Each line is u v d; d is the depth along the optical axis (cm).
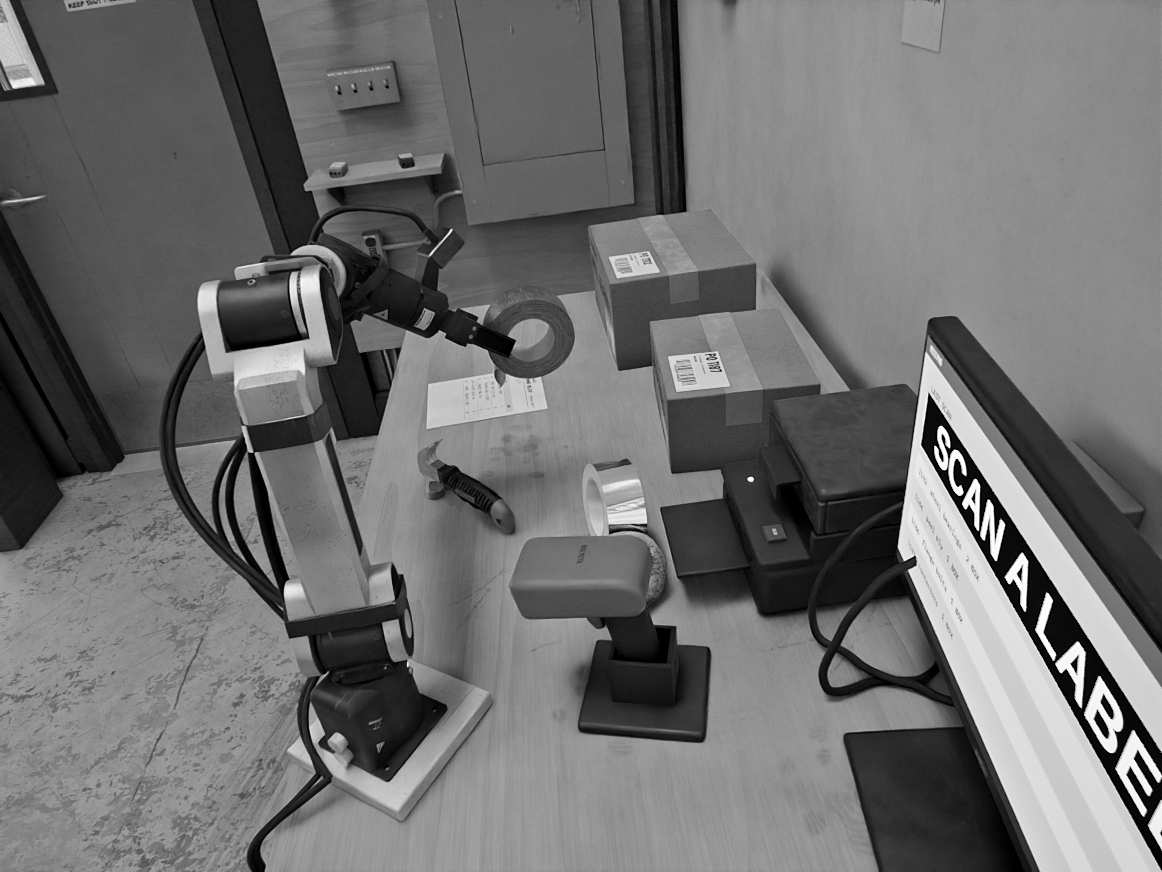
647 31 236.8
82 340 275.3
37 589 240.9
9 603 236.6
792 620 84.4
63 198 249.3
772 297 153.1
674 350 113.0
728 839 65.2
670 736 73.0
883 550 80.4
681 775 70.6
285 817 69.5
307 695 72.4
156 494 278.5
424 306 89.2
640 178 251.6
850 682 77.0
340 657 67.3
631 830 66.8
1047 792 45.7
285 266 61.6
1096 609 39.2
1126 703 37.0
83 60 229.0
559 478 110.5
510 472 112.9
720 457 107.2
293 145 238.9
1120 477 65.3
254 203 255.3
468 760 74.2
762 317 119.0
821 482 77.0
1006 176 75.9
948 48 83.2
